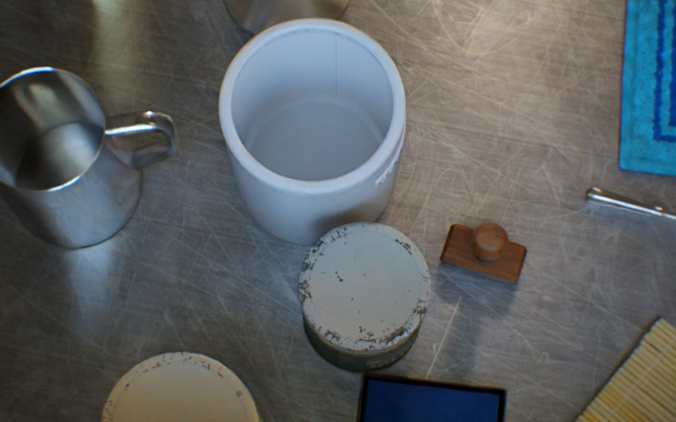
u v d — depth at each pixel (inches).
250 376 40.38
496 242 38.69
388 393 39.67
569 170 42.04
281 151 41.87
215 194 41.90
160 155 40.17
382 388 39.71
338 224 39.26
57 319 40.87
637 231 41.50
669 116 42.33
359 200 37.70
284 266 41.28
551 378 40.31
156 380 35.26
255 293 41.06
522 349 40.55
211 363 35.35
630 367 39.90
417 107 42.62
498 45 43.17
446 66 42.98
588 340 40.61
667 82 42.63
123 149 39.19
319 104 42.26
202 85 42.86
